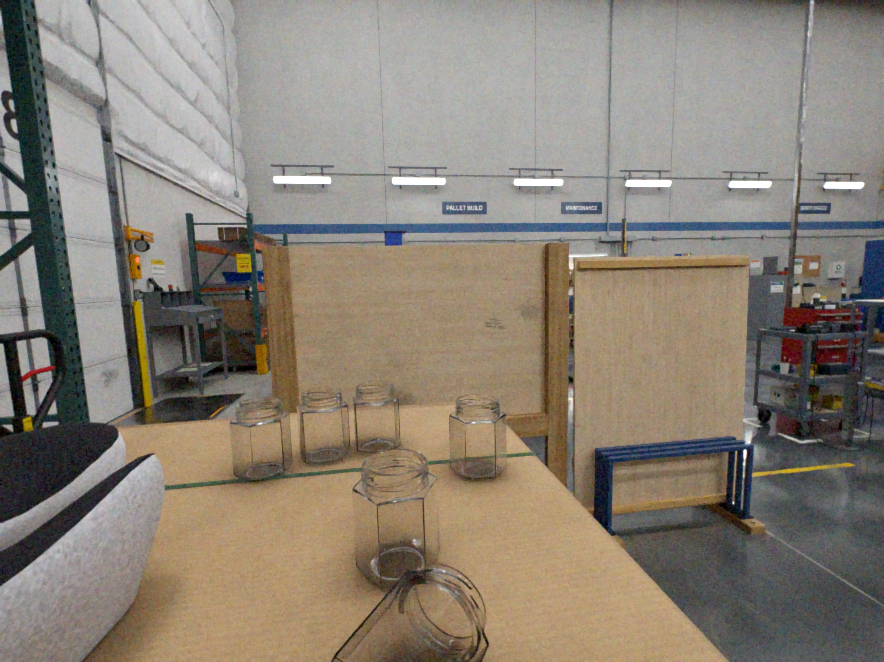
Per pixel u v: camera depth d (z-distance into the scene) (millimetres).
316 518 487
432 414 860
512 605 351
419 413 869
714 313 2341
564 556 411
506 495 529
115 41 4765
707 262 2285
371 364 1707
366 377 1710
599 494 2274
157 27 5797
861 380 3530
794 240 5609
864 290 9115
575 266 2194
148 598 368
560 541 434
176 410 4620
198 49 7027
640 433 2339
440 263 1703
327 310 1657
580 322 2226
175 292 5693
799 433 3537
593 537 439
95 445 440
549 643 313
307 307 1644
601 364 2266
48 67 3747
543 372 1825
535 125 10331
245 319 6684
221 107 8049
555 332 1771
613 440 2318
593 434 2296
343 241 9933
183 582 387
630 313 2265
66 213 3916
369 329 1690
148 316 5247
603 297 2233
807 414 3499
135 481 327
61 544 265
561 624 330
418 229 10192
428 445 697
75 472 421
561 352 1786
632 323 2272
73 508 291
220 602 362
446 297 1722
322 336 1665
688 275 2297
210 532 465
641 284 2259
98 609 301
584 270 2204
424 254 1689
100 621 310
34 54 1693
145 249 4942
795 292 8414
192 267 6322
